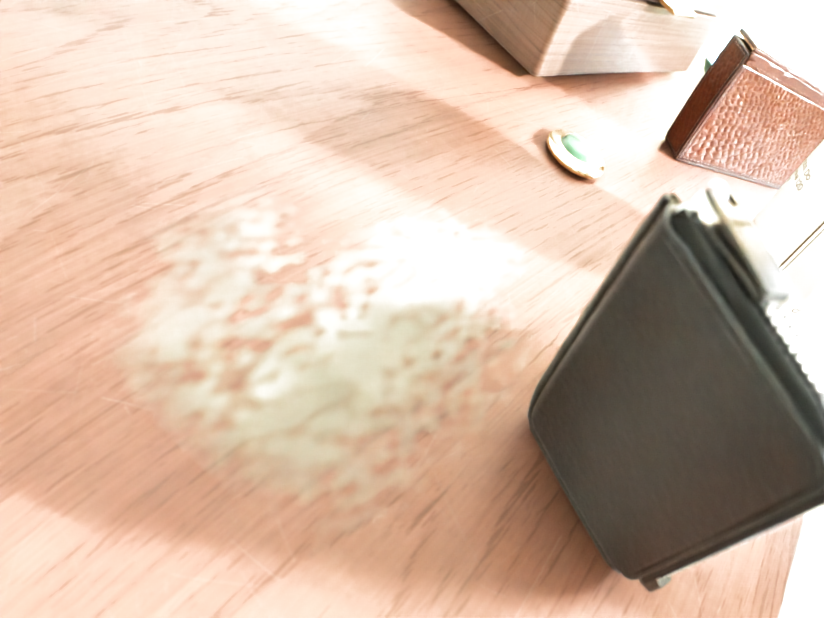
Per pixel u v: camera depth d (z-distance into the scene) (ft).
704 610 0.556
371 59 0.666
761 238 0.330
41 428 0.231
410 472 0.432
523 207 0.725
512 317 0.609
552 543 0.488
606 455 0.440
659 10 1.052
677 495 0.393
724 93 1.006
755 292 0.305
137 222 0.345
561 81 0.992
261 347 0.389
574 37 0.898
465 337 0.550
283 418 0.374
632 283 0.367
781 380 0.315
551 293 0.673
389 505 0.403
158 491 0.279
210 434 0.326
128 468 0.269
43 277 0.265
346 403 0.422
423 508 0.423
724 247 0.317
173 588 0.257
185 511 0.287
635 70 1.191
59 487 0.226
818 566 4.342
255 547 0.312
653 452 0.398
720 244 0.319
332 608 0.329
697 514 0.385
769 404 0.317
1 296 0.234
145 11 0.423
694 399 0.355
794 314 0.851
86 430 0.256
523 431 0.537
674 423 0.374
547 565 0.472
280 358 0.396
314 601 0.323
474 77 0.812
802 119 1.190
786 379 0.313
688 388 0.356
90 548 0.227
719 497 0.366
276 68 0.537
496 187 0.710
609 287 0.410
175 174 0.390
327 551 0.349
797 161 1.333
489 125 0.772
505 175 0.736
